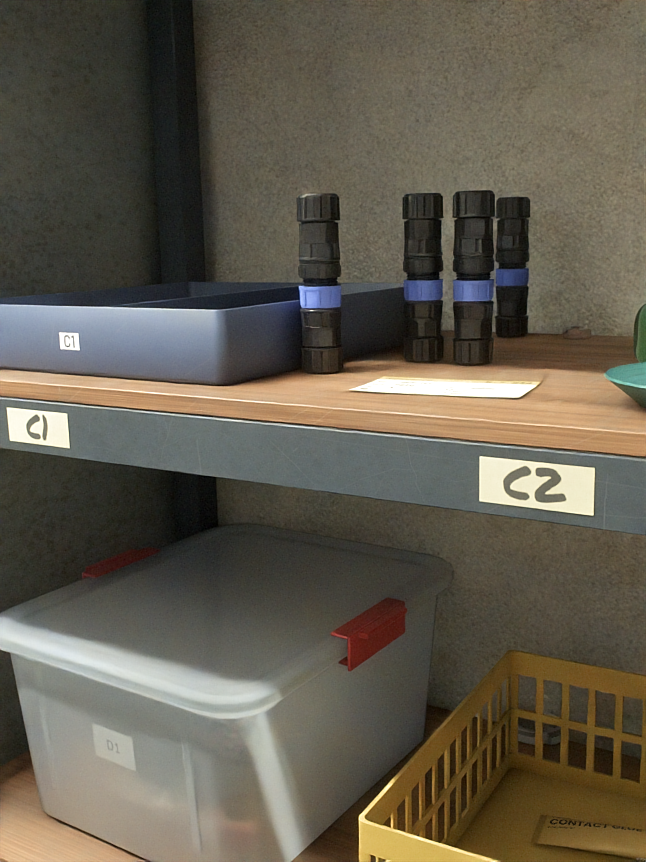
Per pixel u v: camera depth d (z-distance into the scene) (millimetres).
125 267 1055
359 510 1083
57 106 957
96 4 989
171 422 617
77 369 706
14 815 865
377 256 1014
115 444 647
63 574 1016
